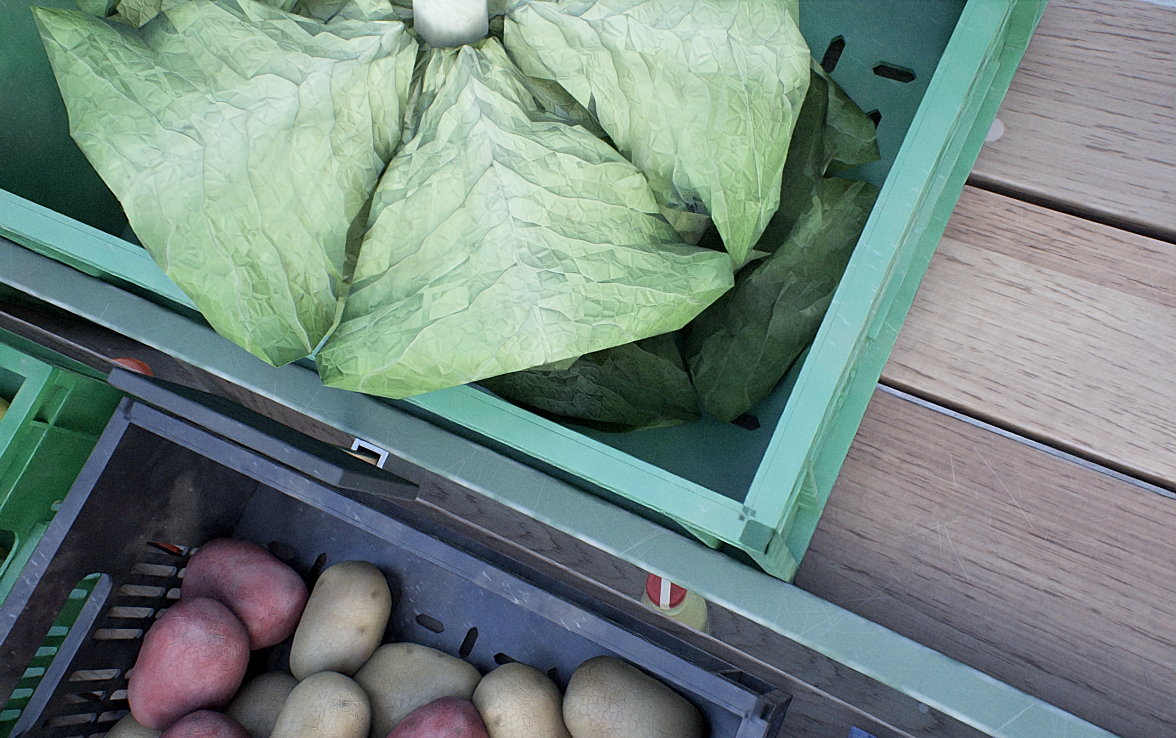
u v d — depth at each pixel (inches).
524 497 19.44
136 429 26.05
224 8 13.40
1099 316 19.91
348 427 20.47
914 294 20.04
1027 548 19.25
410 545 23.67
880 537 19.77
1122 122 20.67
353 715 26.10
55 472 28.40
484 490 19.64
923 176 14.25
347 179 13.07
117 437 25.72
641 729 25.35
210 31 13.29
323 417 20.62
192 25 13.52
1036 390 19.82
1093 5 21.31
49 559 25.32
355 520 24.07
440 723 25.30
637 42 13.60
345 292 14.57
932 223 20.28
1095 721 18.46
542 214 13.14
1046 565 19.13
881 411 20.29
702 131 13.82
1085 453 19.62
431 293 13.01
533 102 13.78
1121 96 20.79
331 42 13.34
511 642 28.93
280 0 13.93
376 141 13.41
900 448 20.07
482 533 30.38
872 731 27.19
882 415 20.27
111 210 23.44
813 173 18.10
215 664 27.17
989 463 19.70
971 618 19.17
